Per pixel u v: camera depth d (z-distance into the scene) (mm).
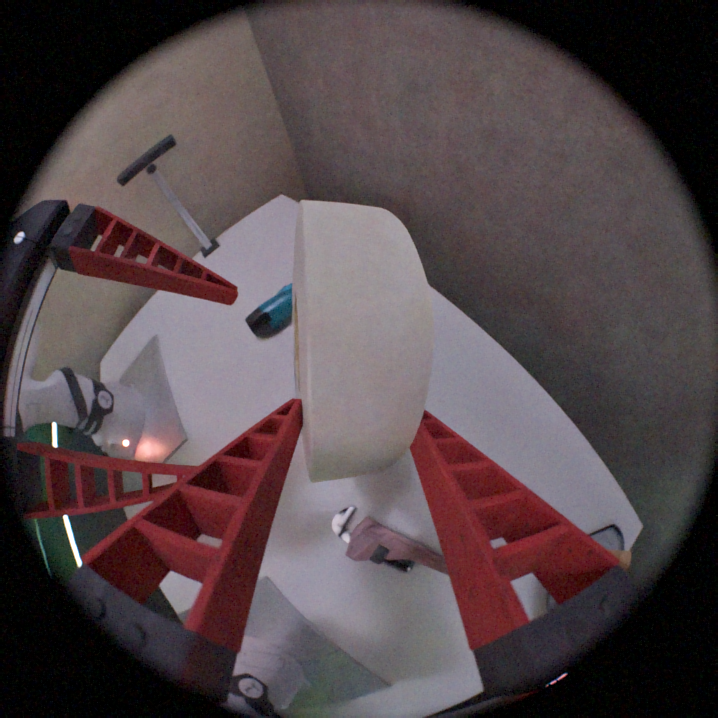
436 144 290
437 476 57
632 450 277
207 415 387
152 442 371
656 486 209
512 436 303
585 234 204
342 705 119
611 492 220
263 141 519
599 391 327
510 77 109
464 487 57
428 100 220
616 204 134
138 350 492
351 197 611
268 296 468
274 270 496
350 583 254
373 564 263
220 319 468
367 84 249
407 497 297
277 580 263
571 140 125
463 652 164
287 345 415
